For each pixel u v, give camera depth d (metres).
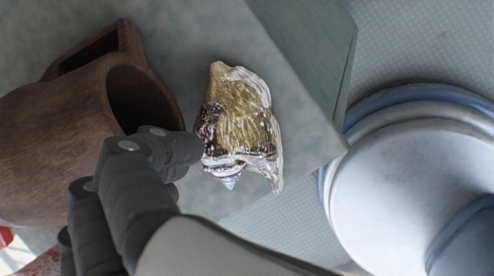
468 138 0.987
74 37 0.403
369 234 1.155
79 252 0.146
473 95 1.110
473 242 0.945
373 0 1.190
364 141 1.081
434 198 1.064
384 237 1.145
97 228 0.152
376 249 1.166
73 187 0.176
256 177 0.404
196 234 0.109
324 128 0.366
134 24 0.380
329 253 1.547
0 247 0.392
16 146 0.308
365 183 1.102
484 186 1.018
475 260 0.902
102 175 0.148
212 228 0.113
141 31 0.381
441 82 1.171
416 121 1.034
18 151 0.307
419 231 1.110
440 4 1.146
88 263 0.137
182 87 0.390
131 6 0.374
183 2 0.360
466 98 1.097
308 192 1.478
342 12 1.008
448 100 1.107
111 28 0.365
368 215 1.134
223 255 0.104
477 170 1.008
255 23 0.349
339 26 0.817
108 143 0.155
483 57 1.165
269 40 0.351
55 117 0.299
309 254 1.574
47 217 0.337
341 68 0.585
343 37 0.779
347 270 1.553
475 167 1.007
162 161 0.179
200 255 0.104
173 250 0.105
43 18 0.405
